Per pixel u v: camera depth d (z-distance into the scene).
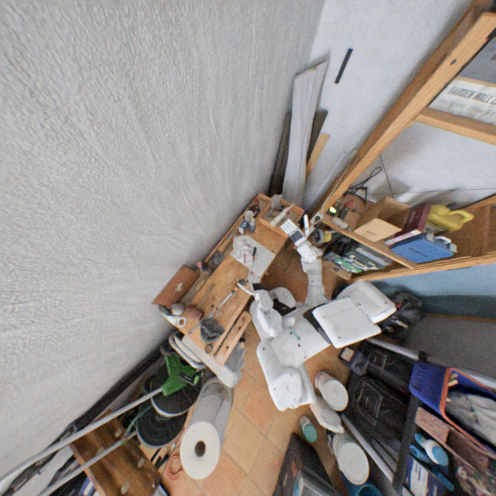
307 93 0.842
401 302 1.308
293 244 1.733
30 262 0.317
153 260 0.652
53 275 0.366
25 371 0.439
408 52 0.659
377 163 1.041
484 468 0.745
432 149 0.841
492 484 0.735
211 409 0.861
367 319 0.344
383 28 0.650
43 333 0.423
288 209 1.125
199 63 0.386
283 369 0.395
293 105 0.899
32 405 0.526
